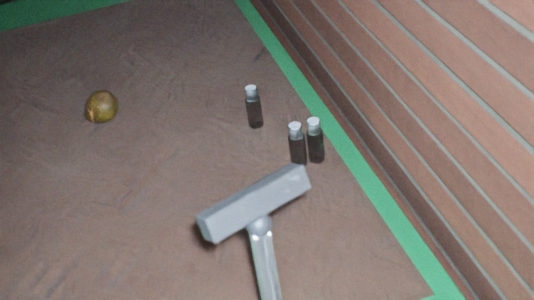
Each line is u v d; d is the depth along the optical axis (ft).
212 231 2.328
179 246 4.436
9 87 6.311
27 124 5.785
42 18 7.398
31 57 6.719
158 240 4.502
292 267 4.179
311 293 4.004
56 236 4.652
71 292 4.236
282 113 5.462
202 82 5.973
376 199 4.564
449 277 3.979
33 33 7.129
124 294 4.171
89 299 4.174
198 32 6.707
